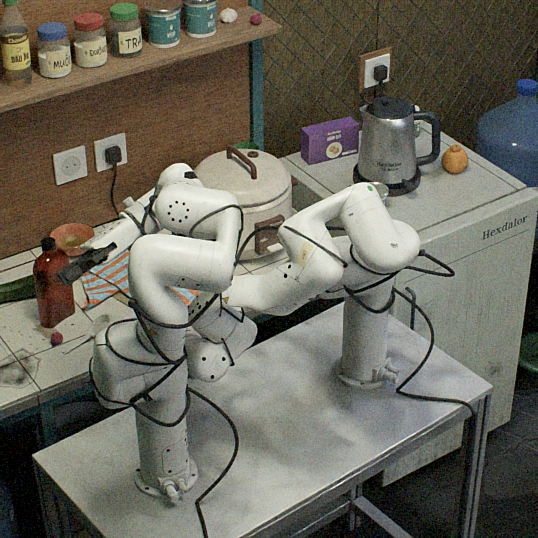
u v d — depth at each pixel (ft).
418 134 11.252
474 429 8.787
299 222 7.242
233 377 8.697
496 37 12.428
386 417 8.369
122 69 9.061
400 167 10.325
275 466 7.947
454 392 8.598
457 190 10.505
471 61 12.366
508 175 10.731
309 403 8.479
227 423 8.288
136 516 7.535
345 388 8.620
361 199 7.294
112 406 7.193
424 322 10.316
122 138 9.902
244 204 9.419
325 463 7.980
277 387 8.616
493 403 11.522
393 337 9.116
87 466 7.897
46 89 8.776
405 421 8.337
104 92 9.639
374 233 7.245
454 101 12.237
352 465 7.968
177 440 7.531
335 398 8.528
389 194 10.381
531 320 13.492
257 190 9.459
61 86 8.818
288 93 10.891
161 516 7.543
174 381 7.273
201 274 6.616
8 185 9.482
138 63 9.150
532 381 12.615
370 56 11.208
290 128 11.318
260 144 10.804
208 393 8.546
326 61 10.989
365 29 11.322
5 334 8.933
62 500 7.815
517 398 12.388
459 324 10.626
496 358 11.208
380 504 11.118
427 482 11.365
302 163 10.844
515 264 10.725
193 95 10.178
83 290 9.419
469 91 12.290
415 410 8.433
